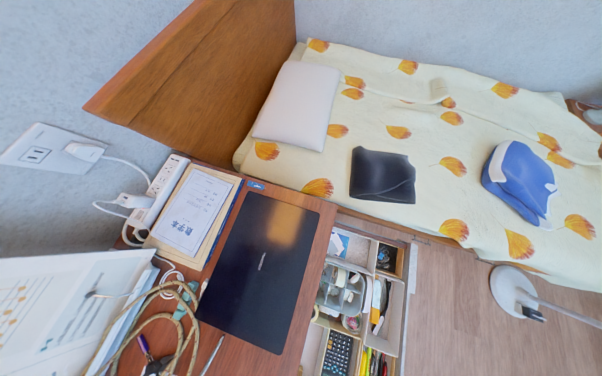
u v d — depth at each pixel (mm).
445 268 947
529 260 515
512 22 630
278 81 644
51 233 256
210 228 333
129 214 370
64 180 254
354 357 343
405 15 720
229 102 545
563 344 807
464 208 558
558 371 768
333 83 660
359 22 803
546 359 786
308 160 634
